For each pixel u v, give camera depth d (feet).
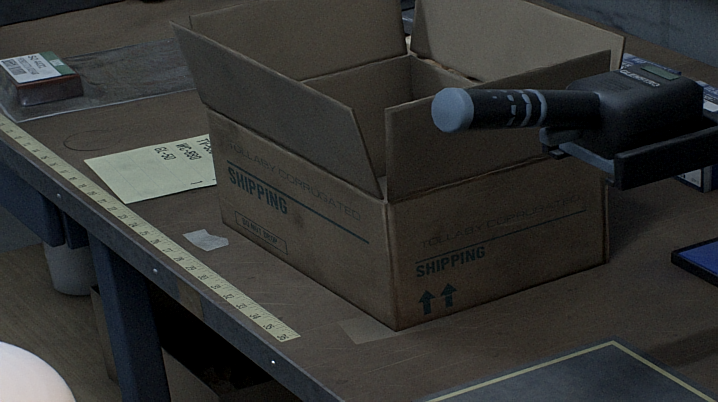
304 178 5.452
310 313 5.498
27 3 8.116
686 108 4.202
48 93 7.204
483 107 3.986
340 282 5.535
